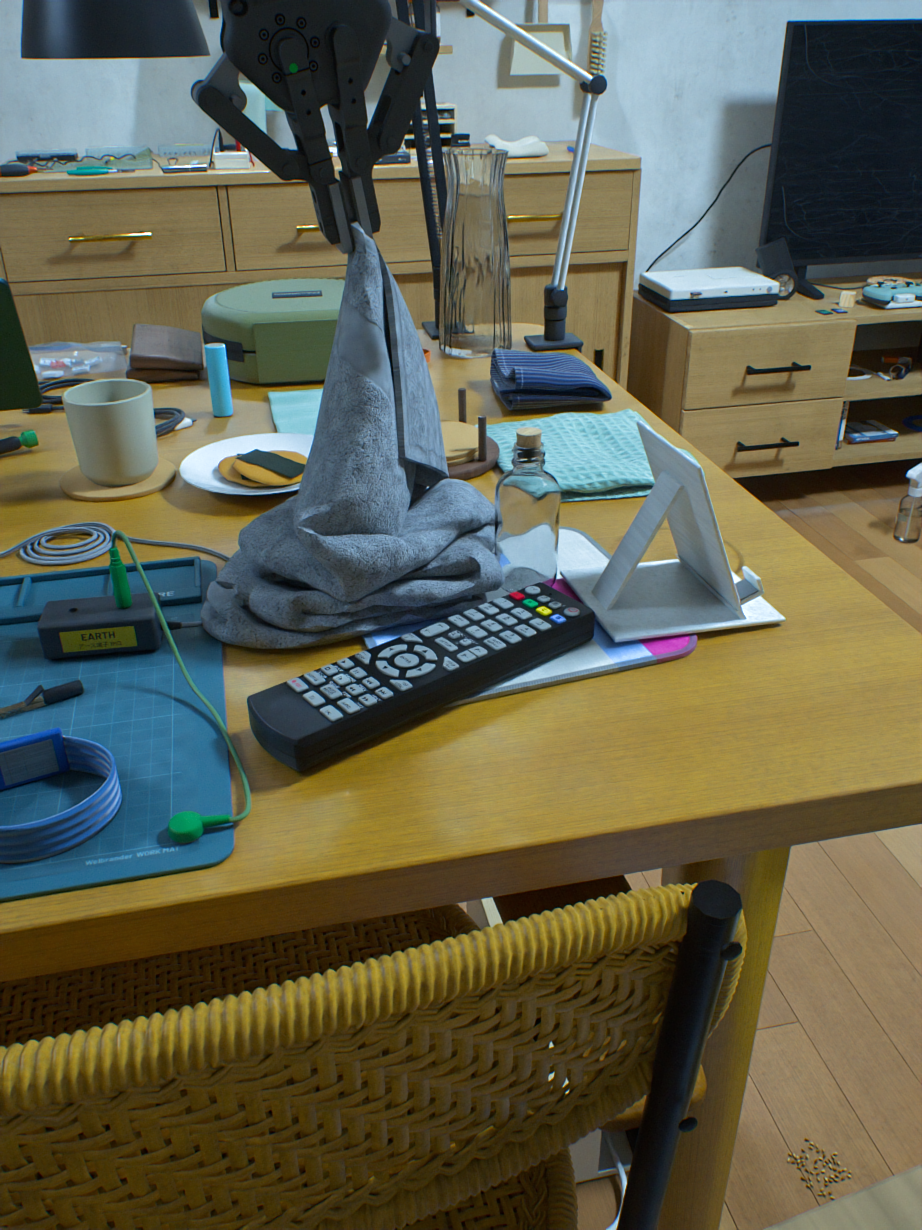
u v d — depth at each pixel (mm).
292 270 2100
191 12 799
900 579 2210
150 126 2283
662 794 480
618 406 977
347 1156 357
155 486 803
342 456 568
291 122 532
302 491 594
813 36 2276
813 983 1278
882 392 2457
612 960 358
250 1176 349
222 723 524
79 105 2235
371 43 510
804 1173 1067
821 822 486
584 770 497
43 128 2241
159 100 2263
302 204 2043
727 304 2392
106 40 755
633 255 2239
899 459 2544
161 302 2077
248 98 2103
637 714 537
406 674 526
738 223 2678
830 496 2605
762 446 2370
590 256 2220
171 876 437
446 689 528
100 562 699
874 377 2555
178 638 604
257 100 2097
